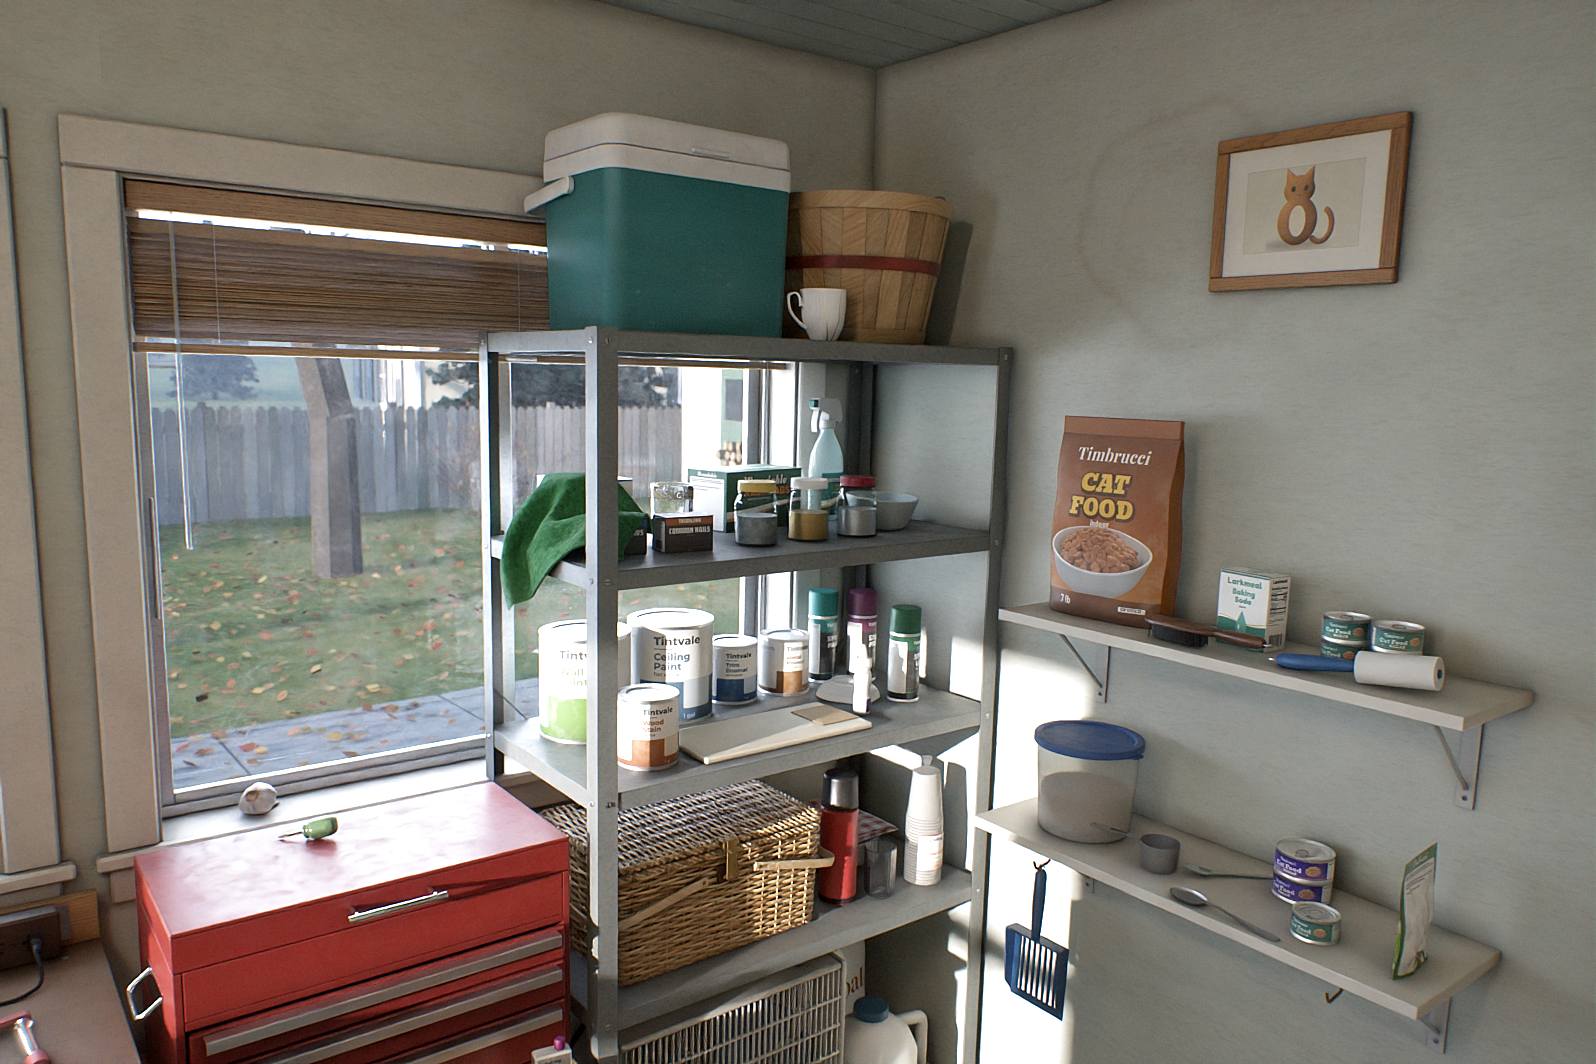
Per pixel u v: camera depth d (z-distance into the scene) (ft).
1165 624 5.874
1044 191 7.097
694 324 6.211
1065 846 6.365
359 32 6.058
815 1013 7.222
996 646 7.602
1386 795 5.679
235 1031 4.885
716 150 6.131
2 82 5.165
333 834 5.811
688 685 7.105
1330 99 5.651
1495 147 5.085
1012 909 7.752
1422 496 5.440
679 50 7.226
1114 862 6.168
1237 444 6.183
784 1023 7.155
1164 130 6.398
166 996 4.948
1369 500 5.641
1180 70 6.293
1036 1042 7.665
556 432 56.669
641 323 6.012
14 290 5.254
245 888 5.191
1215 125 6.150
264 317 6.032
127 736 5.783
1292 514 5.963
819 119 7.961
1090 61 6.757
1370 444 5.617
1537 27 4.923
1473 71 5.134
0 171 5.162
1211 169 6.188
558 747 6.631
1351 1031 5.911
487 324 6.779
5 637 5.410
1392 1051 5.748
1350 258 5.585
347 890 5.196
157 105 5.543
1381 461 5.581
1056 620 6.391
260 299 6.017
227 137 5.696
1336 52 5.611
